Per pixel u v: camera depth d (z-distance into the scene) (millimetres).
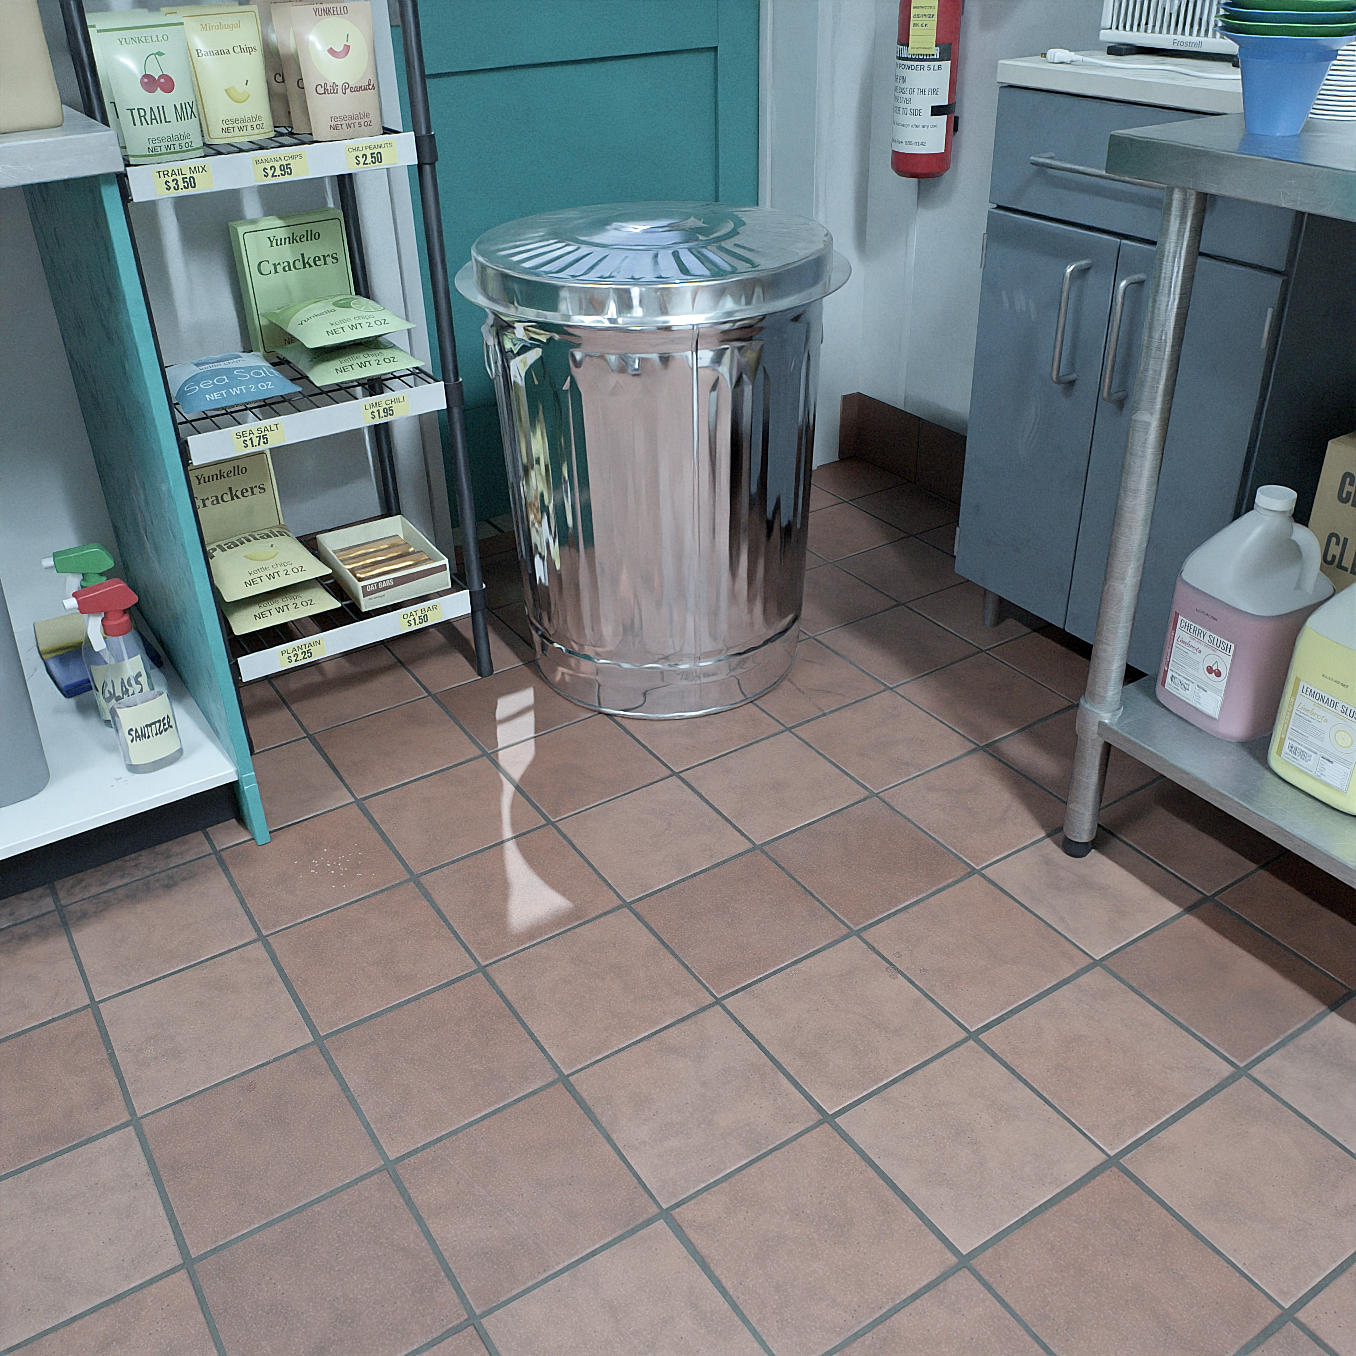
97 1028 1507
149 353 1435
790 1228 1262
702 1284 1214
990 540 2114
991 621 2252
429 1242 1260
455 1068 1446
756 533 1905
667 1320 1184
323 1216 1286
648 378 1723
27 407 1949
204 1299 1212
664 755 1955
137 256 1597
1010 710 2036
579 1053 1459
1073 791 1681
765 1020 1496
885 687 2104
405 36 1660
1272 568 1493
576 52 2355
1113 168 1284
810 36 2433
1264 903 1643
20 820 1656
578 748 1977
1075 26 2115
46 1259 1248
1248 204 1553
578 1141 1357
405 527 2204
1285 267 1542
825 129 2514
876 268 2701
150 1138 1371
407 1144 1359
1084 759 1646
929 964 1567
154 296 1993
